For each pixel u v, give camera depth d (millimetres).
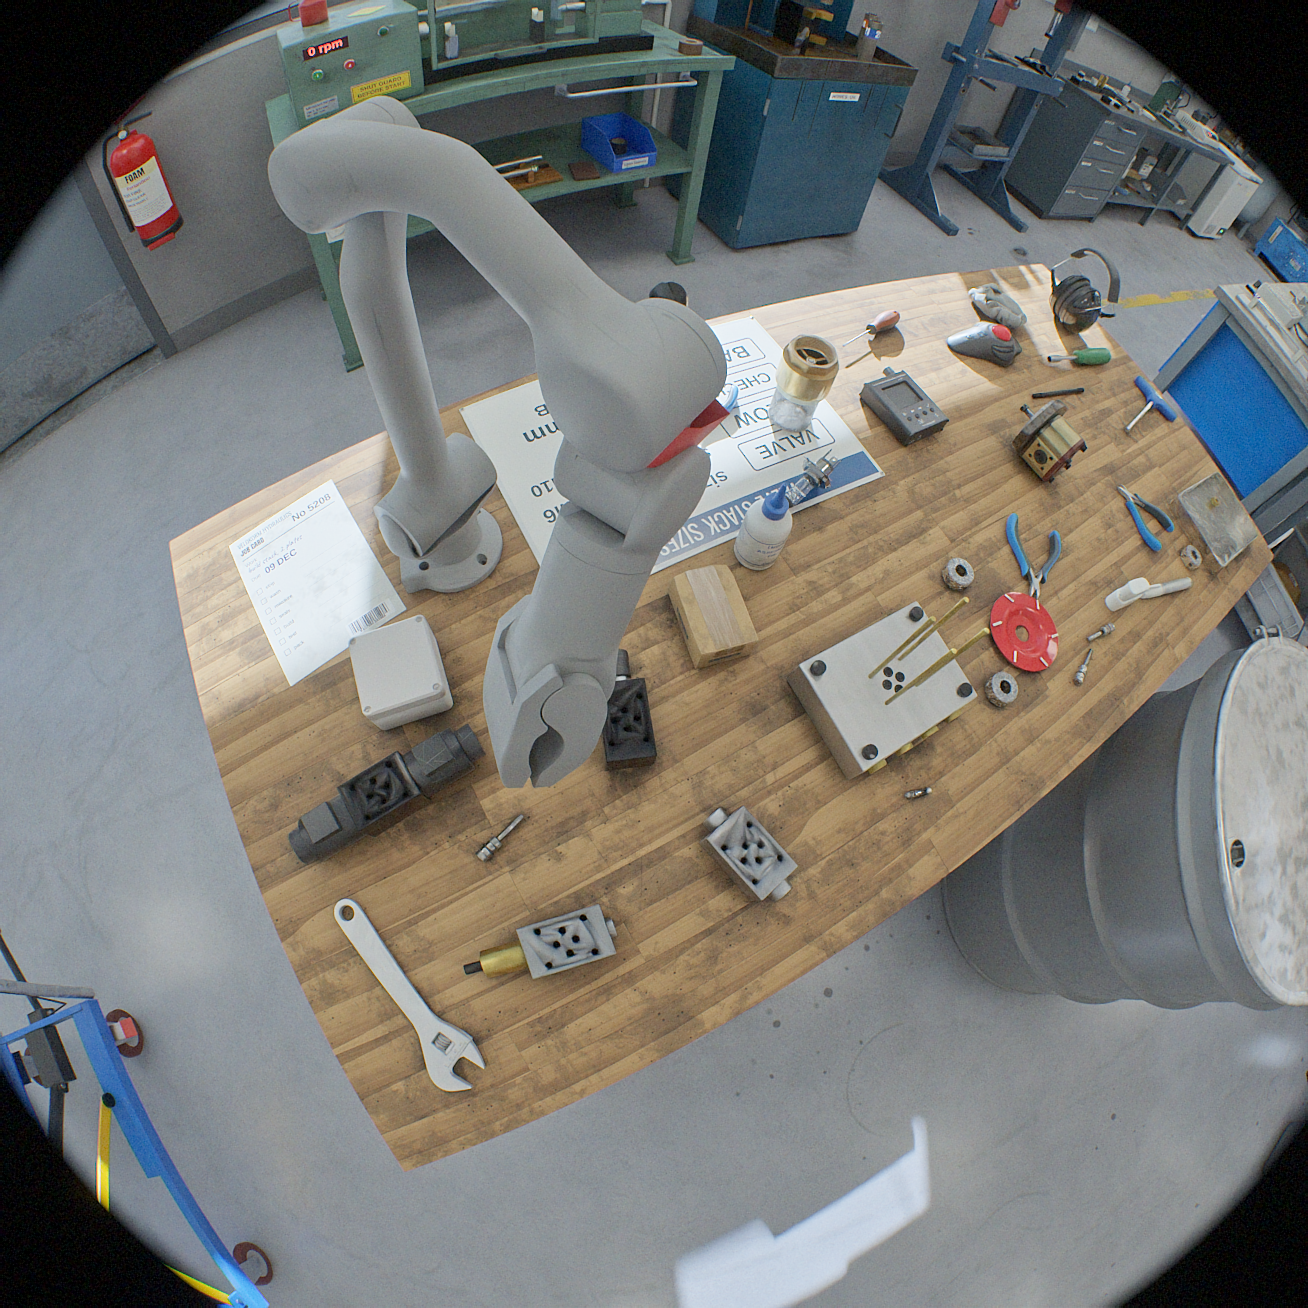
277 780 588
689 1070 1285
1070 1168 1229
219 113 1130
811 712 663
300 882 559
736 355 835
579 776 628
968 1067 1329
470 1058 515
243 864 1312
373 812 547
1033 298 1012
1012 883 1197
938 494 796
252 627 638
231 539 669
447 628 663
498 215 249
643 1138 1219
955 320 938
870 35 1446
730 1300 1072
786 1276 1106
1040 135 2381
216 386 1761
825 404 822
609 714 611
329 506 696
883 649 659
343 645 643
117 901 1217
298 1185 1056
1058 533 783
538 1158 1176
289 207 268
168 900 1247
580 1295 1048
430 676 588
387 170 233
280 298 1904
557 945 572
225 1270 773
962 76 1821
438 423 501
